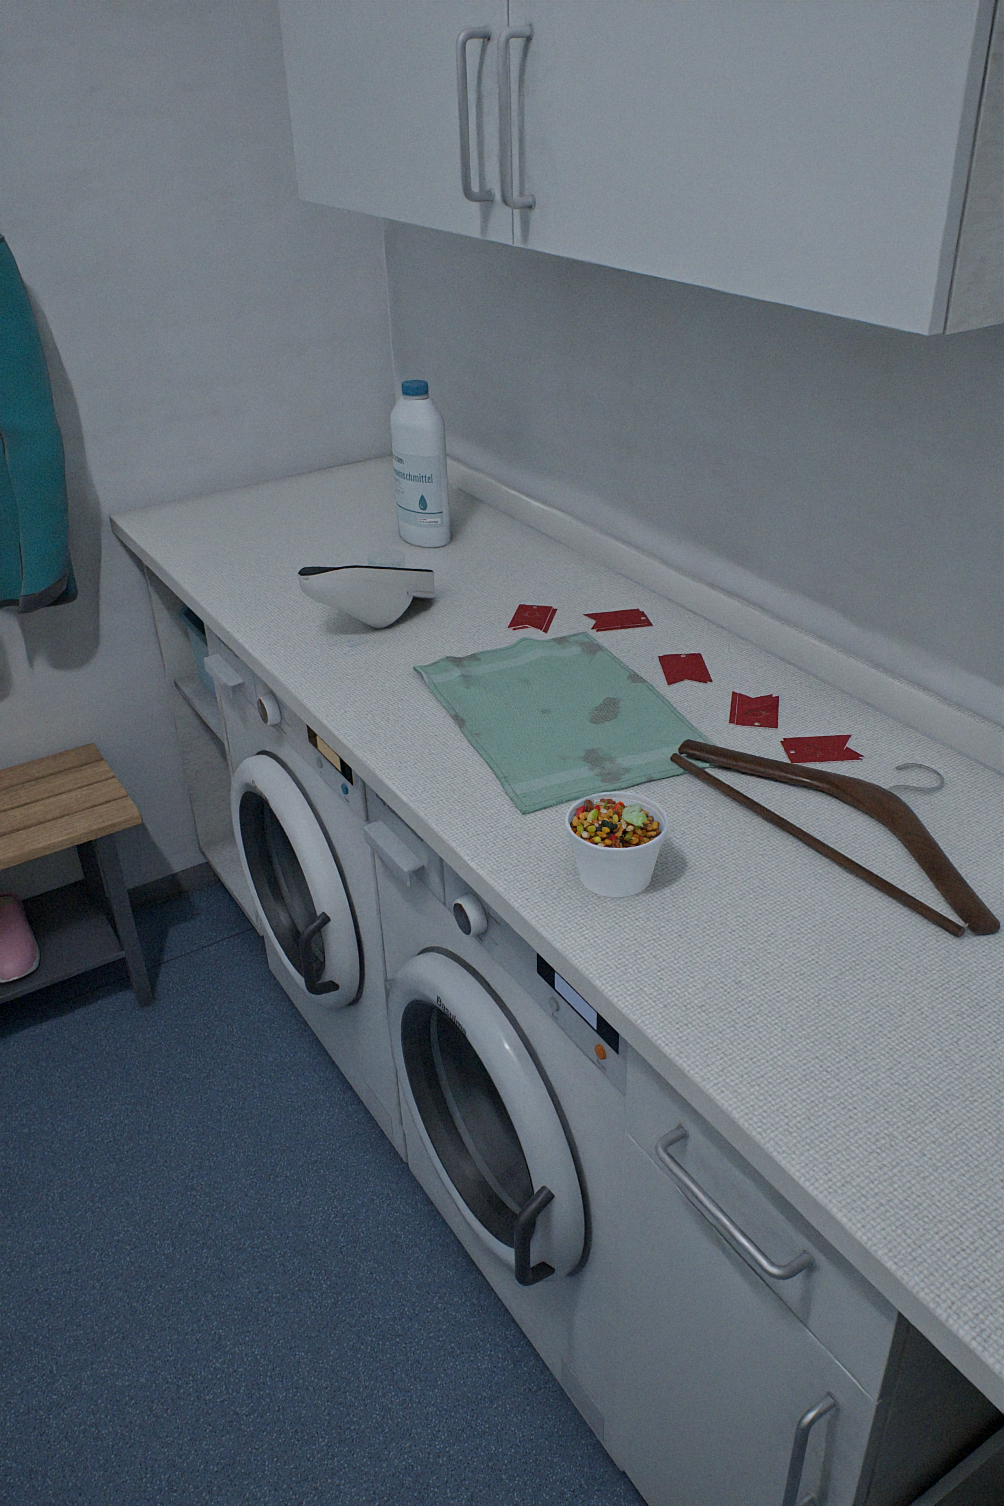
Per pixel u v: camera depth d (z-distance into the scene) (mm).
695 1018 1069
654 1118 1145
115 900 2249
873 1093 989
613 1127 1276
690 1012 1076
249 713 1996
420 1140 1896
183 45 1983
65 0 1868
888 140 904
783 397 1540
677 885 1235
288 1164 2051
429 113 1426
